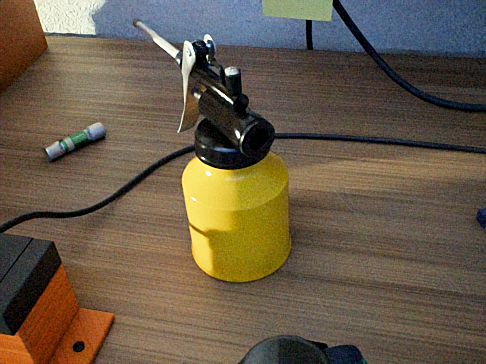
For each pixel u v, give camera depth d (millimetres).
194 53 299
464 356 296
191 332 319
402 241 364
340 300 330
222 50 601
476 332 307
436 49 589
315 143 456
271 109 502
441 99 477
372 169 425
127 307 336
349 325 316
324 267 351
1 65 553
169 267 360
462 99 494
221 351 308
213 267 345
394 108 490
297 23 608
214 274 348
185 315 329
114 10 653
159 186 425
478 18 558
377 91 514
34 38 607
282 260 353
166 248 373
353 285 338
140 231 388
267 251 336
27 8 590
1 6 546
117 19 660
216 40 645
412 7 567
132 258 368
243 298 336
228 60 582
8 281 275
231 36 637
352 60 565
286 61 572
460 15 560
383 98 504
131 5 643
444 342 304
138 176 430
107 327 321
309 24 547
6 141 488
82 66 593
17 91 559
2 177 447
